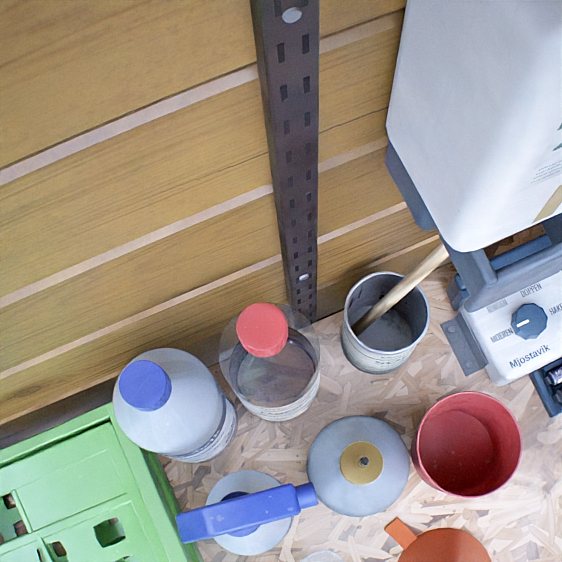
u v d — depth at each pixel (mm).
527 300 704
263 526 569
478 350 718
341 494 638
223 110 342
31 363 557
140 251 450
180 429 545
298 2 269
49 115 287
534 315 683
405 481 648
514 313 692
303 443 724
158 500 623
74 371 617
